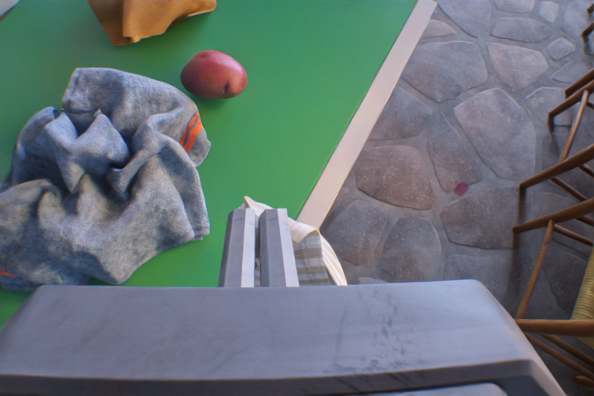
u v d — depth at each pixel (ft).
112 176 1.529
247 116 1.881
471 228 4.242
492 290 4.055
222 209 1.753
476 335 0.229
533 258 4.163
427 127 4.576
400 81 4.741
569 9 5.163
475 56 4.874
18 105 1.883
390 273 4.096
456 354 0.216
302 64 1.968
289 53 1.985
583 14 5.148
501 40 4.966
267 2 2.076
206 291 0.254
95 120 1.599
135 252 1.626
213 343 0.217
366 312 0.245
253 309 0.243
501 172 4.433
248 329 0.228
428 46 4.893
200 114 1.881
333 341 0.223
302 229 0.493
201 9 2.027
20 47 1.982
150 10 1.830
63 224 1.429
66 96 1.578
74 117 1.588
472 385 0.206
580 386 3.774
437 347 0.220
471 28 4.999
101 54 1.971
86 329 0.218
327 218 4.252
